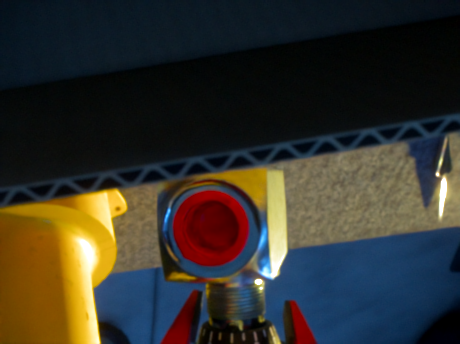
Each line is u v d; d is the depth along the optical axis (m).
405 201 0.563
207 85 0.149
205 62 0.183
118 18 0.214
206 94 0.139
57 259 0.376
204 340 0.227
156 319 2.242
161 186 0.198
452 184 0.554
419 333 2.748
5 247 0.380
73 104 0.151
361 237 0.600
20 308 0.346
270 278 0.191
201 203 0.193
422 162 0.521
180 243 0.192
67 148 0.112
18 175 0.100
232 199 0.185
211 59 0.187
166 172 0.097
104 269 0.441
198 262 0.191
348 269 2.183
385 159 0.509
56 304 0.352
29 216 0.381
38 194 0.096
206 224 0.205
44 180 0.096
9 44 0.209
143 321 2.238
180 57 0.196
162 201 0.195
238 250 0.186
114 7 0.219
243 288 0.220
